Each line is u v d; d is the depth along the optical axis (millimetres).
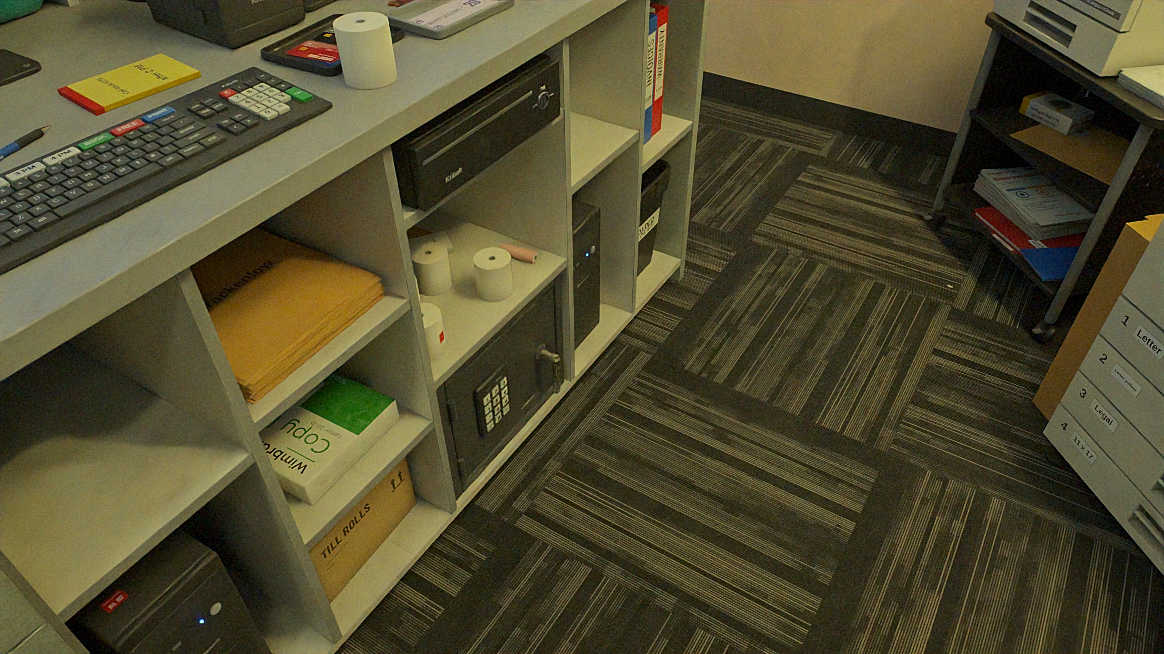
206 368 974
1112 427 1587
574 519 1694
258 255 1255
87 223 832
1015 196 2220
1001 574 1593
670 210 2170
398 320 1292
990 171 2322
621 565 1611
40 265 794
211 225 857
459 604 1549
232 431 1055
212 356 946
